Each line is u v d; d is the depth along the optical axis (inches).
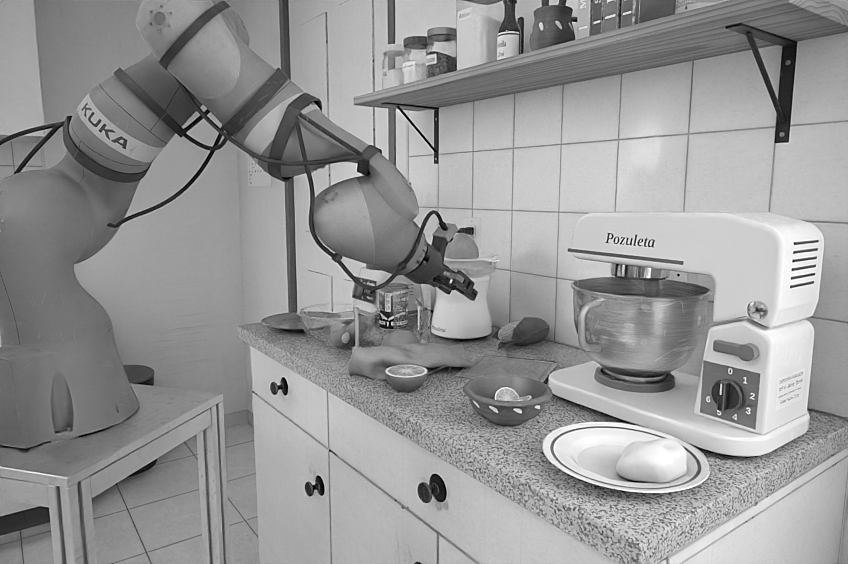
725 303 31.24
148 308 113.16
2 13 84.96
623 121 46.79
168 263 114.33
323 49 87.46
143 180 110.08
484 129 59.83
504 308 59.60
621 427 32.97
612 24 38.35
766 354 29.70
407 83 55.44
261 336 56.37
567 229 52.24
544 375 44.09
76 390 39.71
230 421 124.90
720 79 40.41
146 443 39.87
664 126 44.01
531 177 55.19
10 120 86.93
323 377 45.13
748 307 30.19
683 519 25.07
